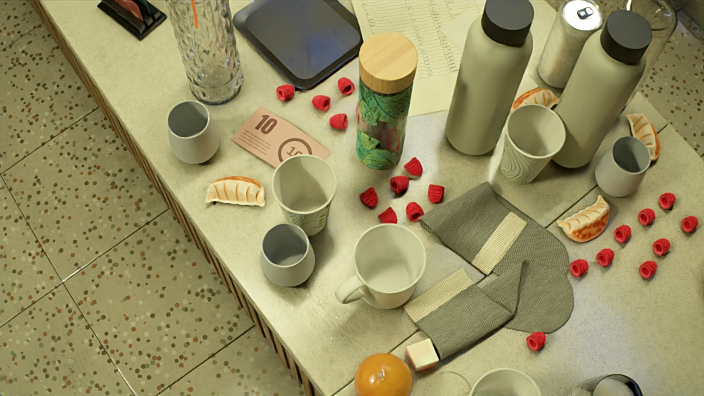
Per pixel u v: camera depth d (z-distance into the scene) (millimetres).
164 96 1138
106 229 2064
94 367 1909
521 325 1005
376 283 1022
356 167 1097
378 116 958
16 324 1947
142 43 1177
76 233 2057
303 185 1041
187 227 1787
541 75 1152
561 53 1076
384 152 1043
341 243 1051
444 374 981
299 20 1194
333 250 1046
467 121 1019
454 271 1037
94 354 1923
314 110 1132
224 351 1938
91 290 1993
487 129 1025
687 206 1082
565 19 1027
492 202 1068
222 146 1106
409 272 1026
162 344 1941
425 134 1120
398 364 927
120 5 1187
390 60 891
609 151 1033
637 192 1089
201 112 1073
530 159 998
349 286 926
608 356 991
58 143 2168
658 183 1096
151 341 1943
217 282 2012
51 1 1211
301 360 985
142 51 1171
